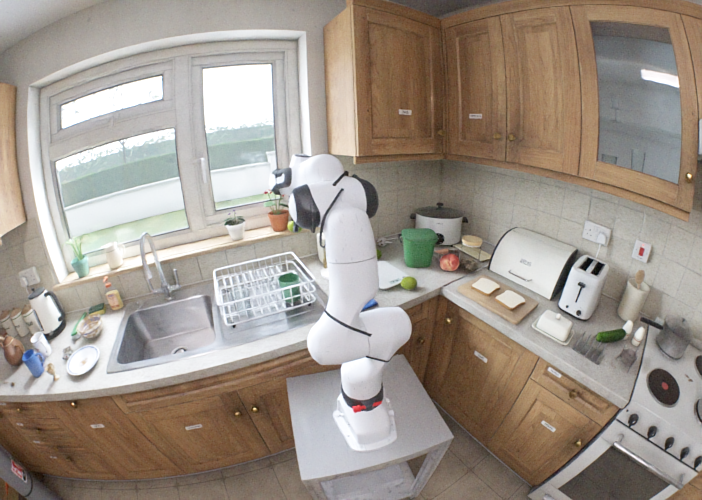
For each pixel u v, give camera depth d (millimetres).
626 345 590
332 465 568
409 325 617
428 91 1177
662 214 585
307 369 974
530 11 650
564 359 642
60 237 863
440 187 1834
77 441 505
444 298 1193
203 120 1158
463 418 1169
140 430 676
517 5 676
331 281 581
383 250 1530
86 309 918
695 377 264
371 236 570
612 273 862
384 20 940
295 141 1400
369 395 646
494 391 971
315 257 1476
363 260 561
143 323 990
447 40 1082
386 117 1113
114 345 733
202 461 877
